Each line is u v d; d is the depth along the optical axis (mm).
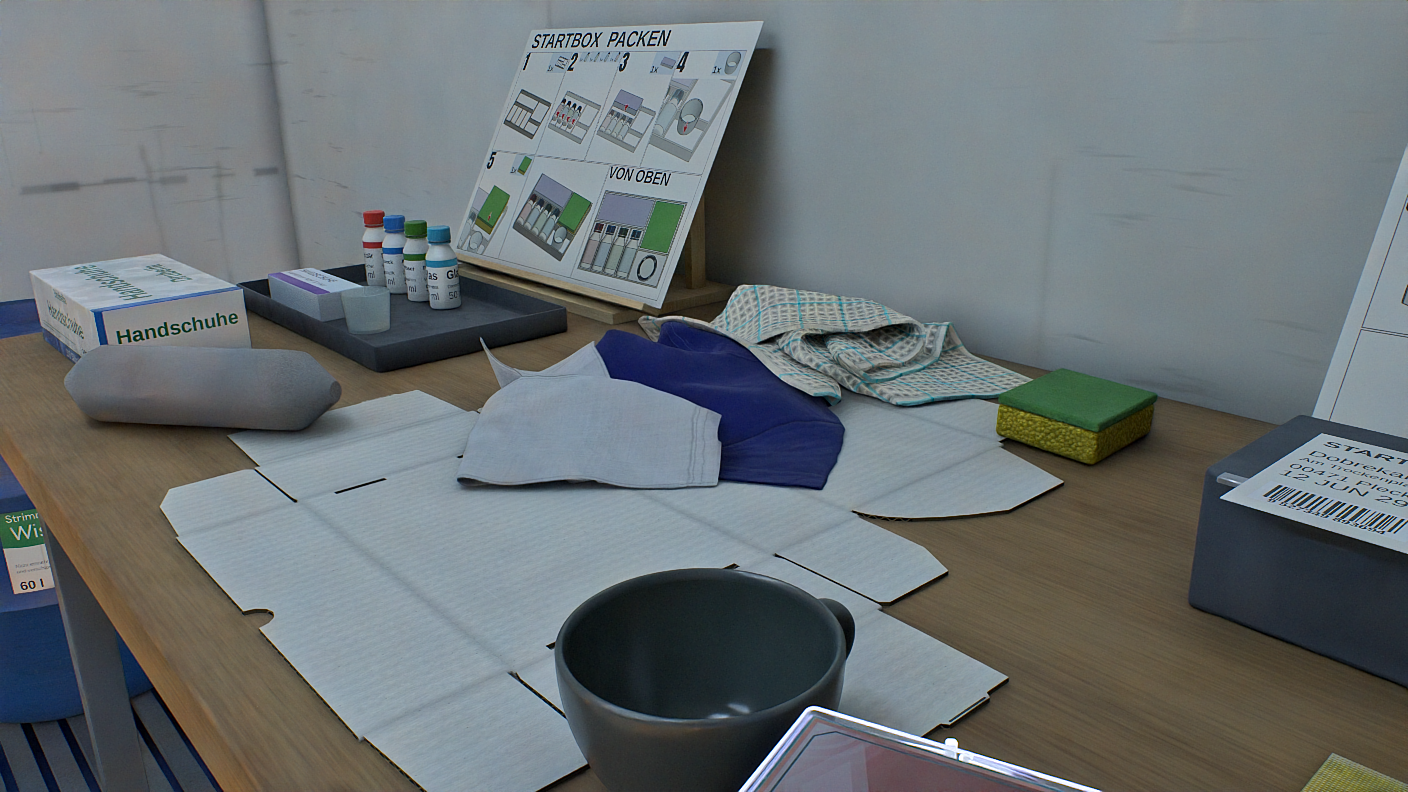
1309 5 696
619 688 418
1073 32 822
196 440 771
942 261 964
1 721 1652
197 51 1991
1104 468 688
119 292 927
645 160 1108
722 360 801
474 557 580
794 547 584
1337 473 484
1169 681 462
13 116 1825
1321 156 710
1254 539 487
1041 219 879
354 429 778
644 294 1053
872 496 647
